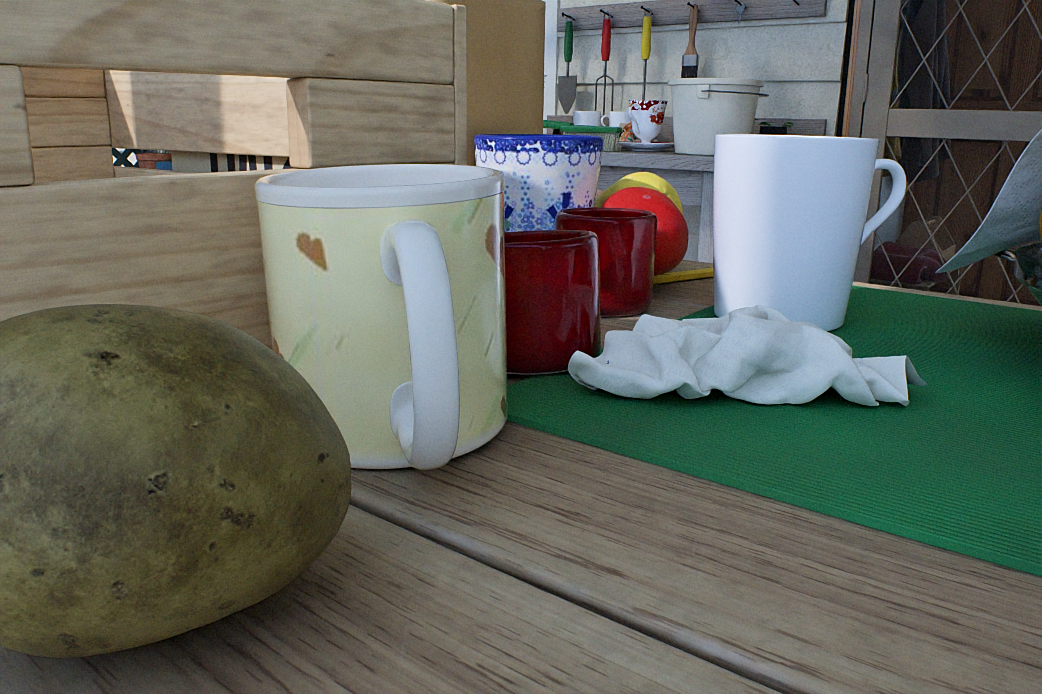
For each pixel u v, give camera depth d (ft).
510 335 1.117
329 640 0.564
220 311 0.957
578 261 1.106
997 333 1.401
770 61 7.205
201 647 0.553
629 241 1.468
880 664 0.543
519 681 0.526
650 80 7.961
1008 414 1.000
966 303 1.640
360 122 1.065
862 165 1.300
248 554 0.498
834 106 6.950
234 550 0.490
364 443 0.825
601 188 6.500
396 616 0.594
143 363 0.486
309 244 0.775
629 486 0.813
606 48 7.958
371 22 1.049
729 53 7.432
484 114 1.885
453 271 0.801
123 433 0.454
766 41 7.206
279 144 1.502
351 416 0.818
